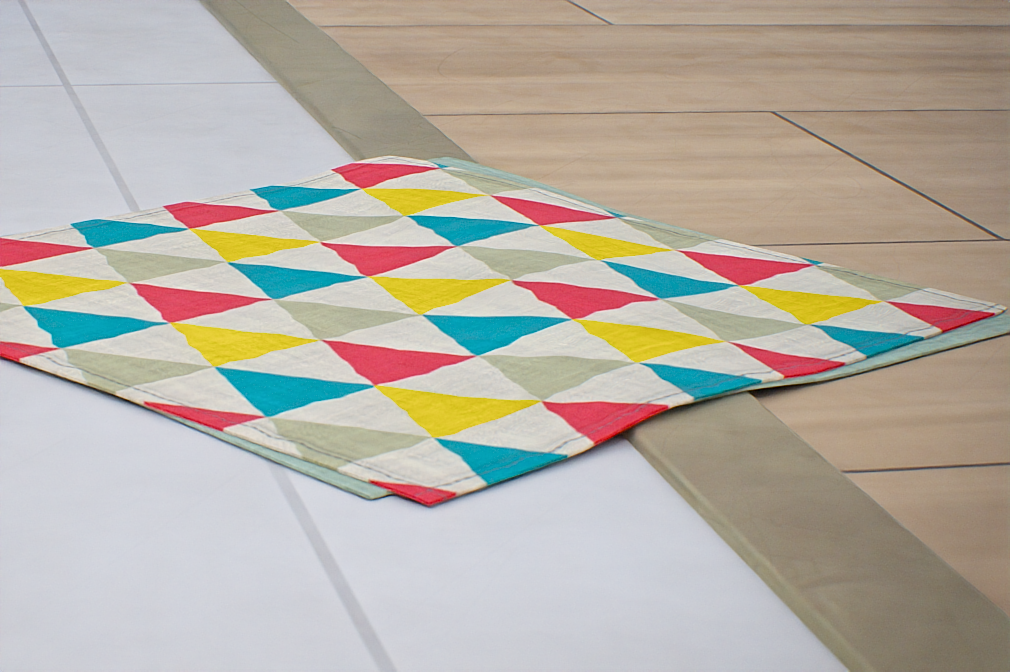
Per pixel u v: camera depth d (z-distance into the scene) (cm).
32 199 76.1
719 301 65.5
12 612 45.4
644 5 115.6
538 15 112.0
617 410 55.9
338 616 45.5
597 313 63.2
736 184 80.2
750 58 102.8
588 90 95.0
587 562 48.3
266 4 111.2
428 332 62.4
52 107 89.7
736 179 80.9
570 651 44.2
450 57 101.1
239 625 45.0
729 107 92.5
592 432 54.8
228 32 105.7
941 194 79.6
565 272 66.8
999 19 115.1
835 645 44.2
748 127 89.1
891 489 52.6
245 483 52.3
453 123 88.4
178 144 84.1
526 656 44.0
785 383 58.8
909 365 61.4
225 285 66.2
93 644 44.1
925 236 74.1
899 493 52.4
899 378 60.3
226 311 63.8
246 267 68.0
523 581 47.3
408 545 49.0
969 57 104.7
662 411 56.5
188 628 44.9
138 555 48.2
